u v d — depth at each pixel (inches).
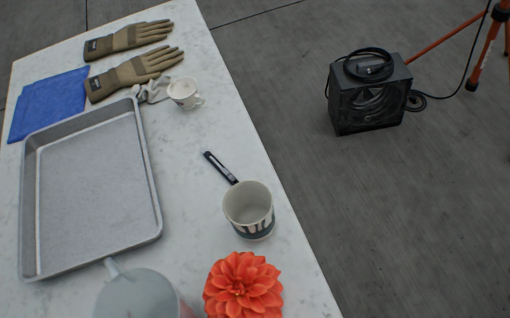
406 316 47.18
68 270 25.04
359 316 48.11
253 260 21.41
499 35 75.57
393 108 61.02
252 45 82.54
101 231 27.20
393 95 60.59
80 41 42.48
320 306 22.45
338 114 60.40
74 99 35.93
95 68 38.89
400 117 63.25
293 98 71.84
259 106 71.76
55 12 105.86
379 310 48.17
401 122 65.42
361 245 53.78
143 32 40.41
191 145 30.98
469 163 58.89
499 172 57.16
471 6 82.33
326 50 78.60
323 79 73.76
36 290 25.16
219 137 31.08
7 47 99.02
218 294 20.43
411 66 73.02
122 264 25.65
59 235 27.43
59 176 30.77
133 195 28.70
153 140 31.84
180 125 32.41
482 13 53.39
